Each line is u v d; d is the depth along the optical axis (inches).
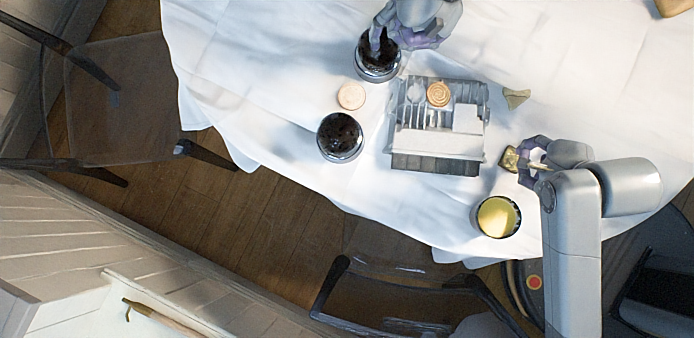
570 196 22.26
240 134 39.03
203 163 69.54
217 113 39.32
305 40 39.40
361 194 37.88
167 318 42.70
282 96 39.11
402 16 27.26
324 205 67.72
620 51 37.48
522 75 37.86
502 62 38.07
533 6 38.29
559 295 23.86
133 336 43.41
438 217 37.31
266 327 53.01
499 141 37.53
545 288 25.45
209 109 39.40
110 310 43.78
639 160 22.74
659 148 36.60
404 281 65.99
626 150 36.77
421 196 37.57
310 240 67.42
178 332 42.42
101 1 71.67
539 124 37.42
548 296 25.20
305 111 38.86
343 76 38.90
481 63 38.18
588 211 22.45
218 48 39.87
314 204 67.84
